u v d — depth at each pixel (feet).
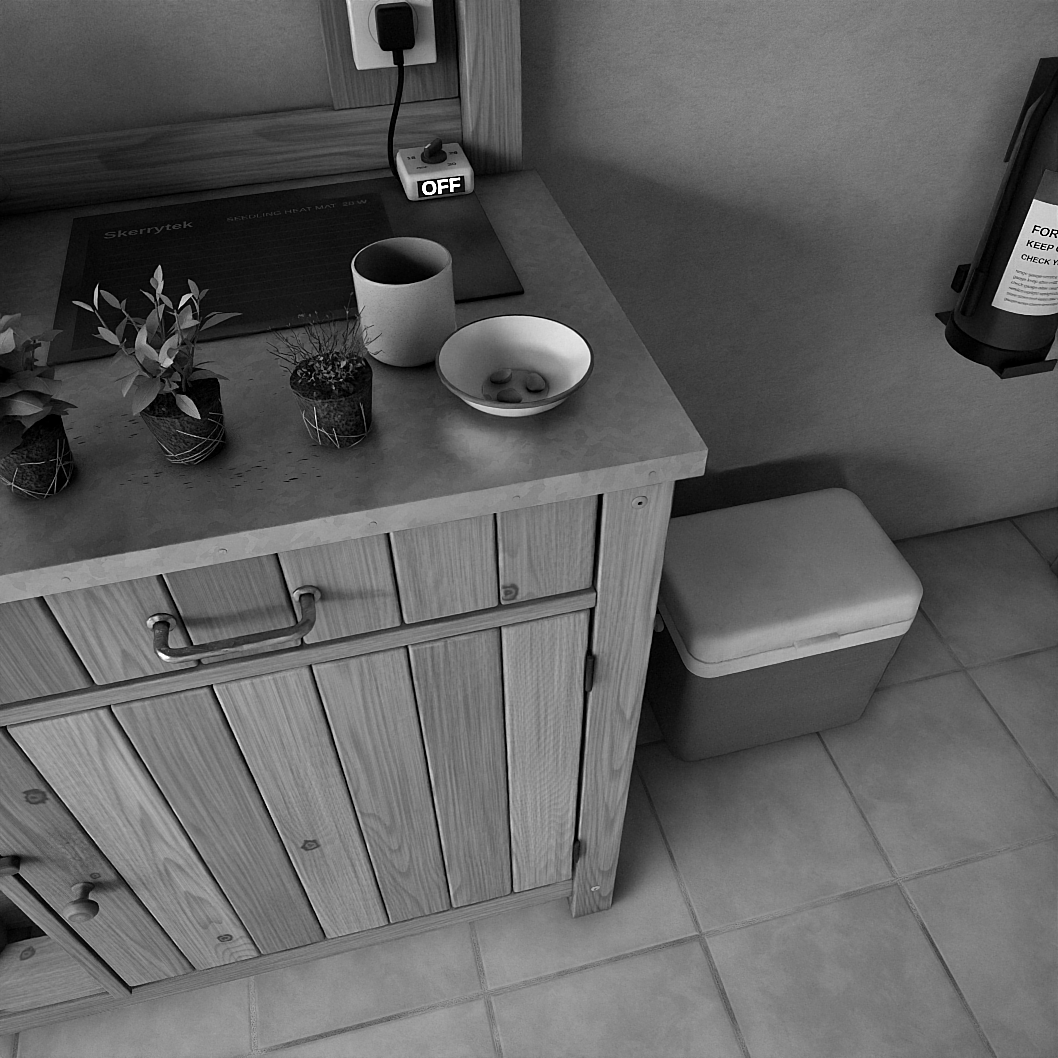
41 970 3.710
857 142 3.882
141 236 2.949
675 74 3.482
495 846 3.545
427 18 2.928
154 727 2.504
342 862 3.329
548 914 4.318
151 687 2.383
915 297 4.586
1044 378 5.273
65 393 2.382
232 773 2.752
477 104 3.123
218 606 2.235
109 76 3.007
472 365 2.379
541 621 2.606
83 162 3.067
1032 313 4.105
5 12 2.804
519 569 2.418
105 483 2.127
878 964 4.131
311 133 3.191
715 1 3.324
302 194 3.147
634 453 2.182
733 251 4.122
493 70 3.056
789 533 4.551
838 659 4.464
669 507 2.391
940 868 4.448
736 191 3.908
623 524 2.393
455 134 3.321
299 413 2.308
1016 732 4.989
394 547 2.246
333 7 2.928
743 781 4.804
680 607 4.262
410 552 2.270
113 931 3.276
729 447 5.022
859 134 3.857
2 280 2.810
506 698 2.837
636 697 3.021
